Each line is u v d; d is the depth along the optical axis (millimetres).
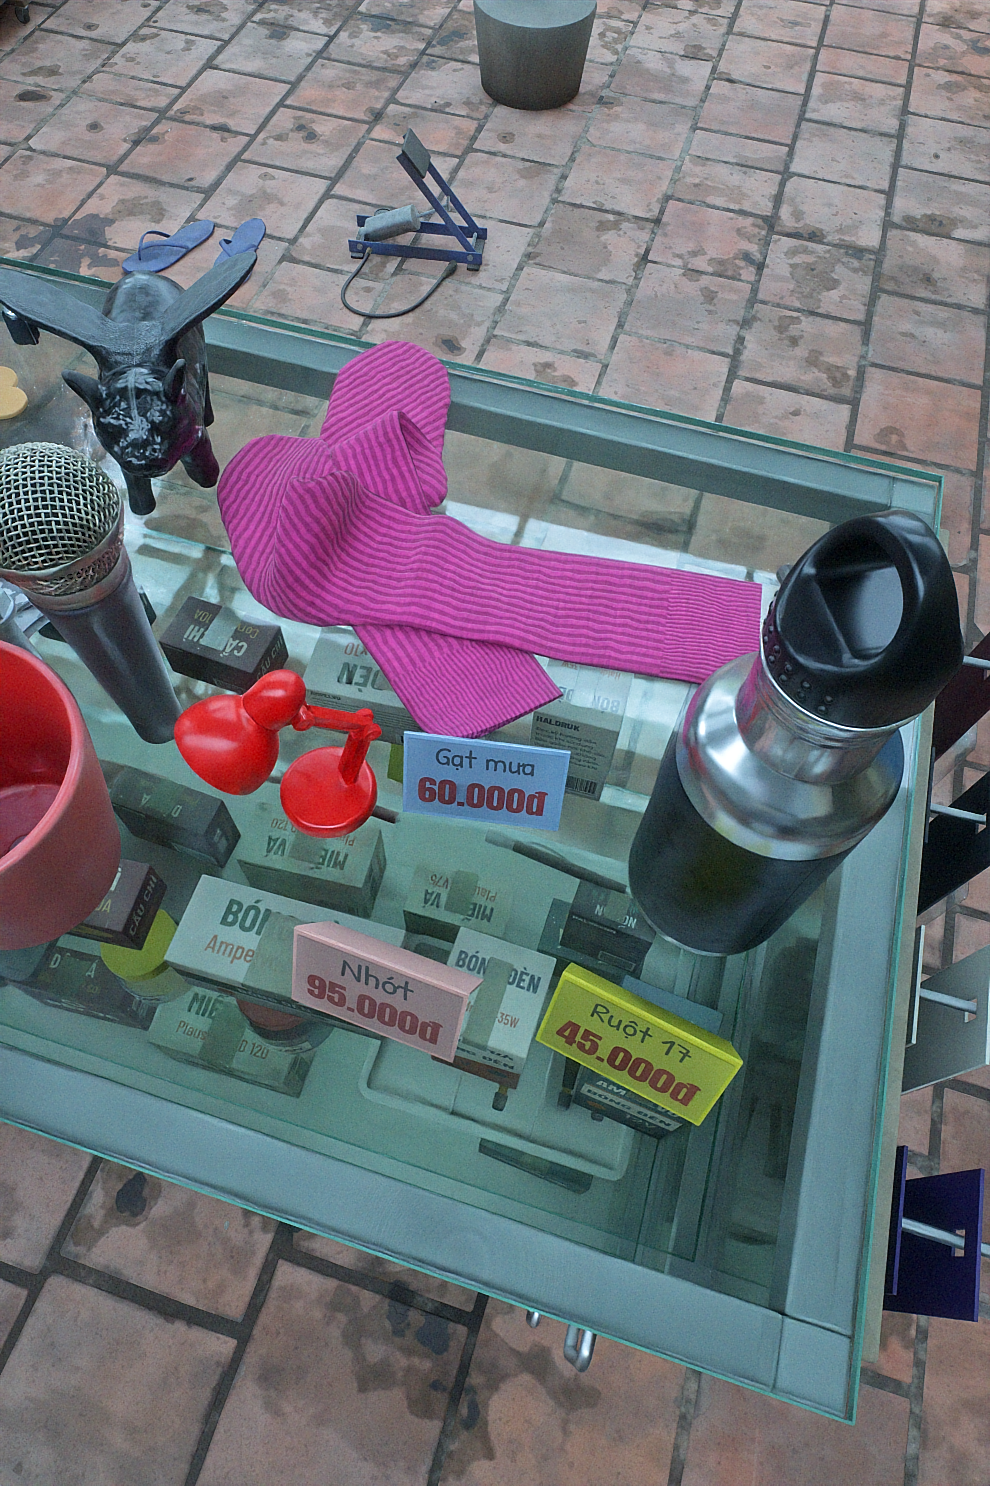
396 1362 1170
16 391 538
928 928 1466
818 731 252
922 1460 1136
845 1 2946
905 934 420
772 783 277
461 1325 1192
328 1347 1175
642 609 475
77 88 2581
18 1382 1149
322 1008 374
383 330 2121
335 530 462
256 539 489
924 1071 478
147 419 437
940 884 525
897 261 2298
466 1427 1140
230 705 341
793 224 2361
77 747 325
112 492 316
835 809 276
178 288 491
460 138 2509
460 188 2398
